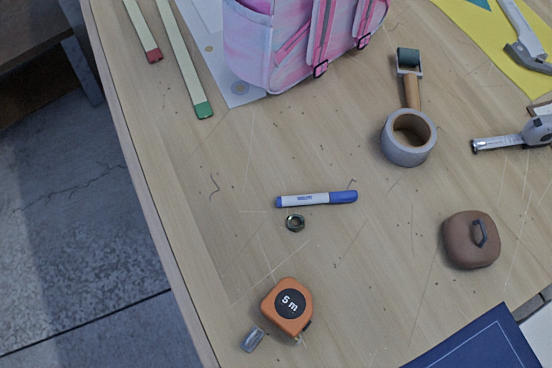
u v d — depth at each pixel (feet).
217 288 2.201
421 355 2.043
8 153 5.579
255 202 2.430
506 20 3.215
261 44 2.325
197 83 2.792
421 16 3.179
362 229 2.365
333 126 2.675
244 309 2.153
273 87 2.664
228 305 2.161
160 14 3.116
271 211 2.407
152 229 2.344
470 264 2.179
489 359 2.023
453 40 3.069
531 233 2.357
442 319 2.131
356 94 2.796
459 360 2.026
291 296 2.075
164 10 3.126
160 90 2.789
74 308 4.634
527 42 3.014
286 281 2.113
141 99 2.754
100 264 4.894
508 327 2.099
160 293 4.784
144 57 2.926
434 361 2.028
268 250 2.302
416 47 3.016
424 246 2.321
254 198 2.441
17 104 5.315
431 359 2.033
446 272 2.251
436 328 2.110
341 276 2.241
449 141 2.644
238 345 2.067
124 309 4.668
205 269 2.246
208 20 3.098
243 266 2.259
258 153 2.577
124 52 2.950
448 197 2.462
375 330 2.109
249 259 2.277
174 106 2.729
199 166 2.530
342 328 2.114
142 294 4.748
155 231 2.339
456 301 2.175
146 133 2.632
